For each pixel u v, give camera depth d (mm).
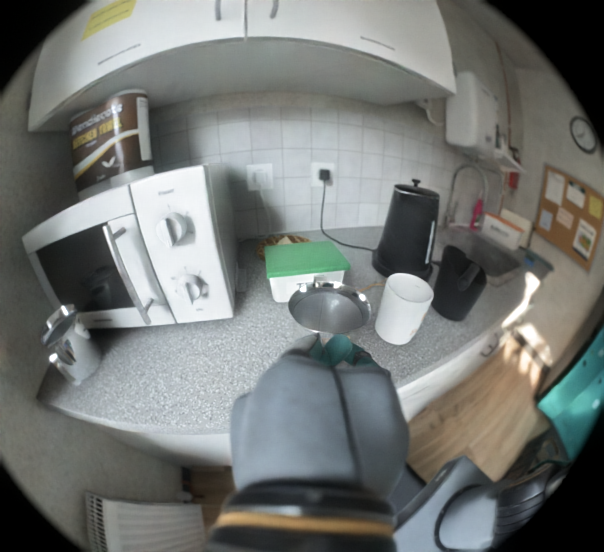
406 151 640
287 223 722
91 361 231
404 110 547
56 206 274
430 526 94
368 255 571
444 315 335
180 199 230
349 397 67
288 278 372
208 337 331
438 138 615
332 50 217
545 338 705
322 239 676
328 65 287
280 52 234
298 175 635
